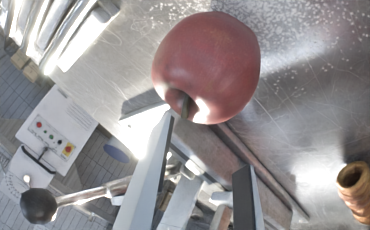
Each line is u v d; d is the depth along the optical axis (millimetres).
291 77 169
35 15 178
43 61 230
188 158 224
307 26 134
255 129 230
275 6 133
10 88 2023
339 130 186
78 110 1828
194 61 116
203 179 251
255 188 92
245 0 139
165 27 179
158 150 71
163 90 142
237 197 93
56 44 198
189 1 154
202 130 226
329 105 172
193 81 119
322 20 126
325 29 129
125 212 57
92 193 198
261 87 188
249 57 121
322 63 148
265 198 278
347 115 170
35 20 184
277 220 291
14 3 175
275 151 245
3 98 1948
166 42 126
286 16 135
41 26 213
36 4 166
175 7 162
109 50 223
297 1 125
